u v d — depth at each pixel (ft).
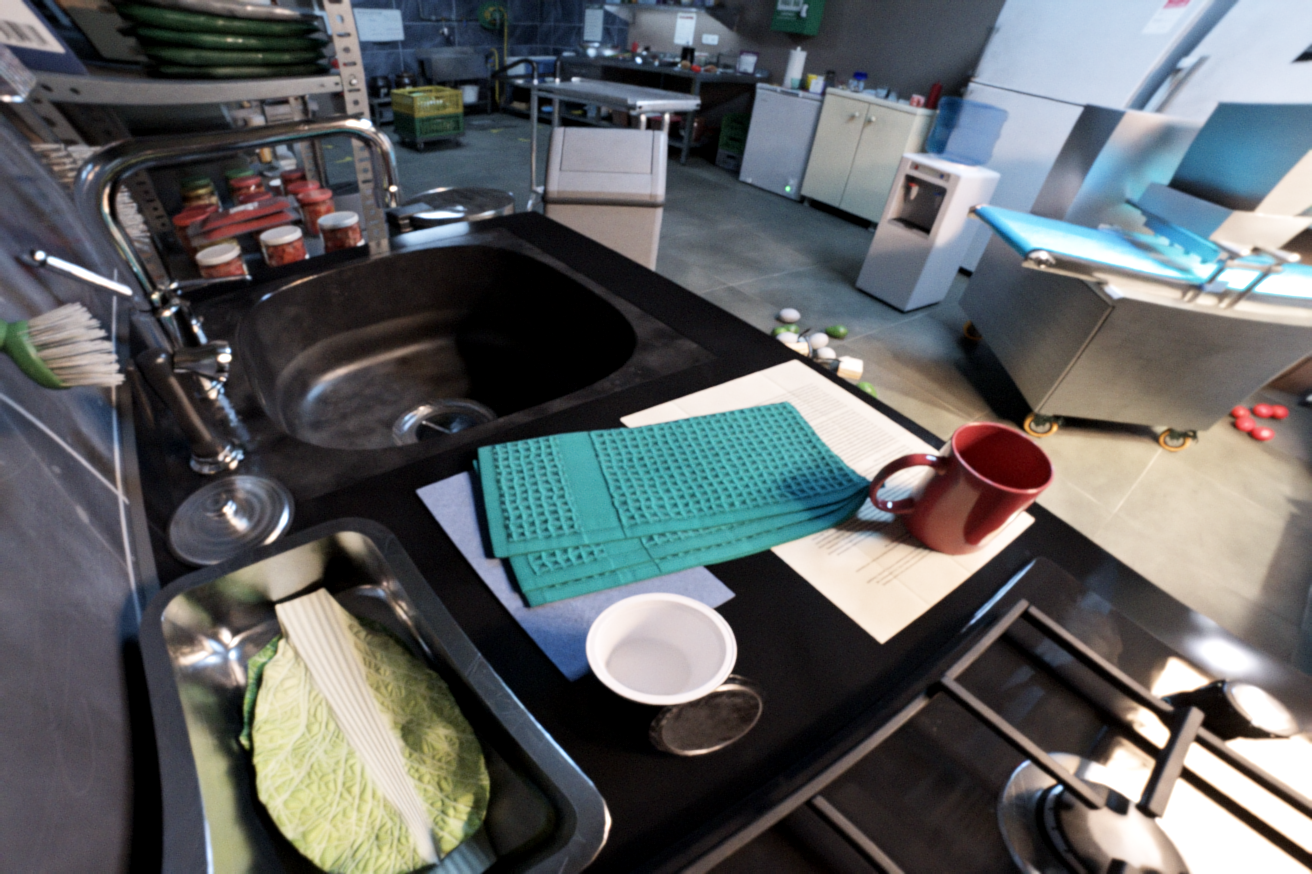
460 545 1.313
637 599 1.046
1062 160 5.618
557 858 0.661
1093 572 1.372
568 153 5.368
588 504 1.406
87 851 0.621
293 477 1.433
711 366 1.961
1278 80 5.421
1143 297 4.560
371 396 2.659
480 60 16.674
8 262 1.255
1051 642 1.173
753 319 7.608
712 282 8.365
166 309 1.402
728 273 8.655
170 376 1.177
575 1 15.886
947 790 0.905
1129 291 4.622
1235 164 4.207
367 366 2.778
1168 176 5.118
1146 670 1.111
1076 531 1.488
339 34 14.746
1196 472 5.942
